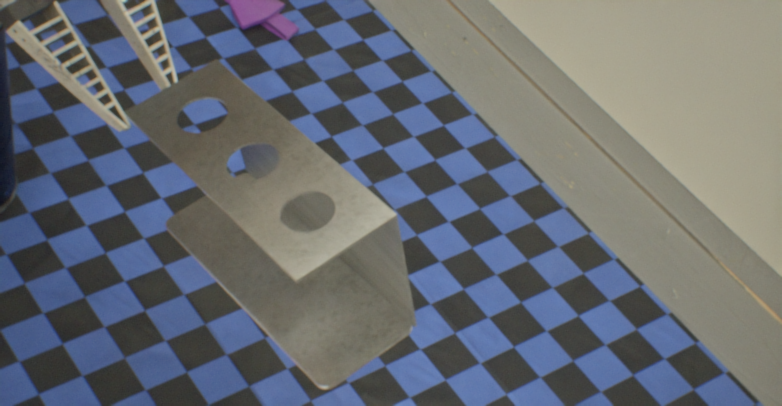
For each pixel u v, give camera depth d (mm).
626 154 1479
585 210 1413
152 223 1324
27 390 1177
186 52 1503
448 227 1370
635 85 1468
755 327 1331
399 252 870
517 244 1366
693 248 1394
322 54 1529
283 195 868
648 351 1292
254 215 859
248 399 1197
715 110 1382
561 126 1498
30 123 1397
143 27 1522
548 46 1569
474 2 1632
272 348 1239
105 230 1311
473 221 1380
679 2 1375
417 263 1331
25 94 1426
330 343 920
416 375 1238
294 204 990
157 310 1252
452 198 1399
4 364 1192
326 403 1205
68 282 1262
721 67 1356
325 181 872
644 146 1487
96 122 1410
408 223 1367
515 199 1409
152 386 1195
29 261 1274
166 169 1377
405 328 920
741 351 1308
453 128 1472
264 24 1547
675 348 1298
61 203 1328
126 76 1464
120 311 1246
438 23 1596
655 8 1406
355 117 1465
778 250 1373
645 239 1394
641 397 1253
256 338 1244
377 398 1215
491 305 1306
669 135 1449
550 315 1307
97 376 1195
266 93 1473
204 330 1243
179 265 1292
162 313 1251
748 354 1307
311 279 960
